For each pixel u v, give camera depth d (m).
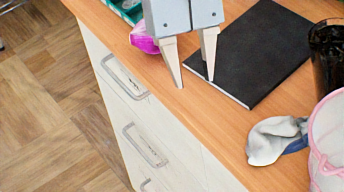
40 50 2.662
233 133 1.192
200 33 1.078
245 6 1.401
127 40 1.380
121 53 1.358
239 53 1.302
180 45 1.351
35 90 2.524
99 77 1.694
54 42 2.682
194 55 1.314
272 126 1.174
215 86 1.263
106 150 2.298
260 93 1.230
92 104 2.442
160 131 1.487
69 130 2.376
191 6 1.043
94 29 1.421
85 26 1.555
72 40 2.676
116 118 1.770
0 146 2.369
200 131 1.204
